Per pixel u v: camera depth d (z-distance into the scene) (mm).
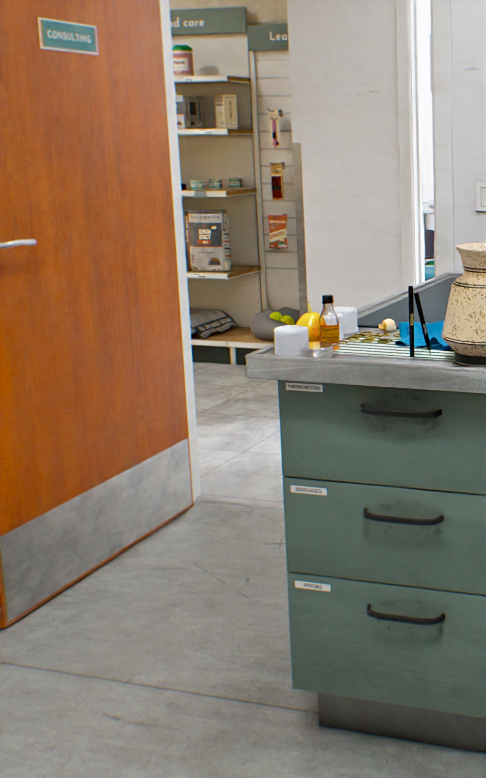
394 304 2608
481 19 3023
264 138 6006
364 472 2065
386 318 2411
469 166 3119
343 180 4761
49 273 2841
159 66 3303
